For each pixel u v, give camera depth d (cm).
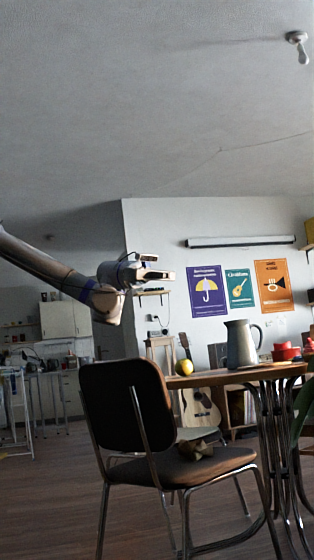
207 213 543.5
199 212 541.0
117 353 653.2
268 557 175.7
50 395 840.2
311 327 272.2
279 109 361.1
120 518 253.3
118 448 159.2
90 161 415.7
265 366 166.6
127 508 271.8
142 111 342.7
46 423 833.7
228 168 470.4
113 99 321.4
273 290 547.8
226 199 553.9
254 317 534.9
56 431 714.3
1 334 892.2
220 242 532.9
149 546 205.6
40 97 305.6
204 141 404.5
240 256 544.6
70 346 923.4
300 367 145.7
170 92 321.6
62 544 217.6
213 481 152.4
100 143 384.5
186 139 396.8
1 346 888.0
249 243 543.8
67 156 399.5
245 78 313.4
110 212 559.4
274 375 146.1
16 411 818.3
